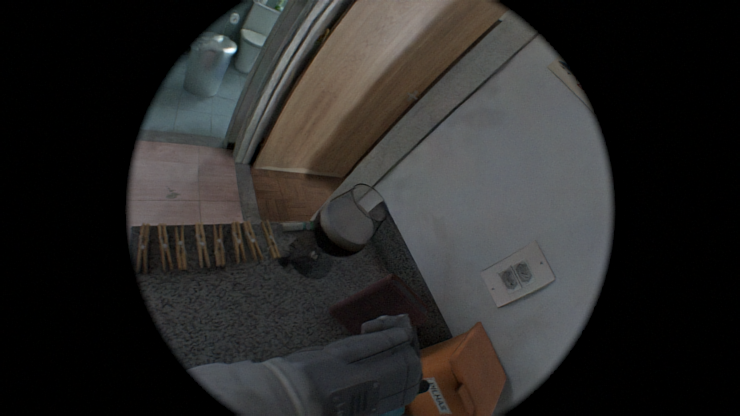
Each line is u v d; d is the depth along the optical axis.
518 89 0.330
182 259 0.243
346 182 0.637
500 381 0.281
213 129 1.471
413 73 1.406
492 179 0.377
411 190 0.495
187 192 1.101
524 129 0.331
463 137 0.411
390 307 0.295
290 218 1.541
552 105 0.292
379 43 1.106
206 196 1.182
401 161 0.512
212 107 1.572
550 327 0.292
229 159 1.444
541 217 0.318
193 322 0.217
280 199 1.574
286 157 1.626
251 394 0.078
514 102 0.338
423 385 0.189
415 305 0.278
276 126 1.336
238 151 1.402
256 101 1.180
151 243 0.226
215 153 1.382
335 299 0.386
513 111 0.341
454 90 0.408
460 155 0.417
